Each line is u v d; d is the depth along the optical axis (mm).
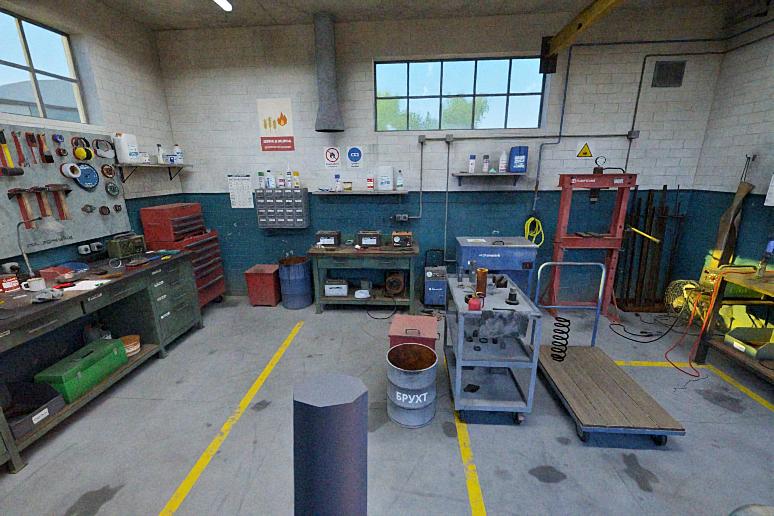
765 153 3065
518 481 1861
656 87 3611
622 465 1952
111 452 2087
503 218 4111
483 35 3600
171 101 4025
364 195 4161
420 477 1893
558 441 2129
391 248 3923
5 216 2403
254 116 4002
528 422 2290
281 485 1855
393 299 3951
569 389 2321
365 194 4155
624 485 1830
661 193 3898
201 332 3625
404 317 2836
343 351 3212
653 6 3384
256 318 3951
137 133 3603
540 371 2860
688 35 3463
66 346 2872
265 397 2575
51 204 2711
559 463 1971
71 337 2914
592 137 3789
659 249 3984
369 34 3677
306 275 4172
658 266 4020
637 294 4065
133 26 3539
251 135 4064
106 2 3168
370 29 3664
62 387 2273
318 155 4070
